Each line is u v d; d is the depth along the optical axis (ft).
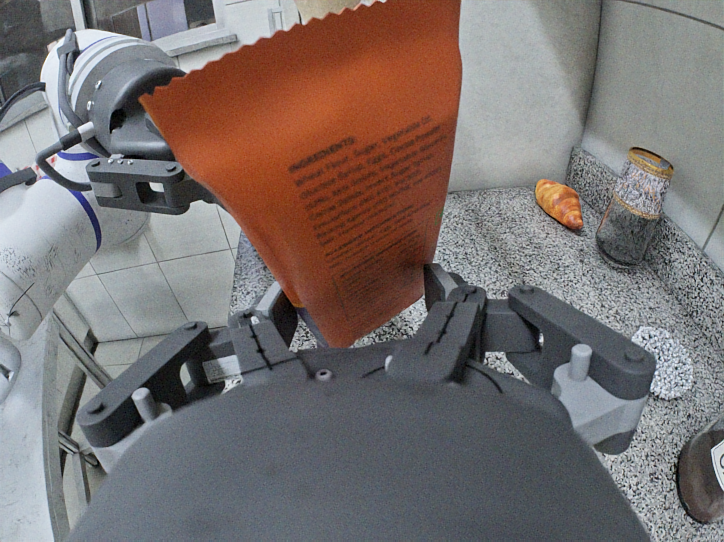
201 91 0.192
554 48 1.246
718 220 0.849
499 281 1.225
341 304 0.452
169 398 0.290
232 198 0.248
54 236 0.745
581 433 0.192
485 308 0.357
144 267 4.056
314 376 0.259
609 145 1.397
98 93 0.570
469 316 0.277
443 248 1.379
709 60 0.657
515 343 0.352
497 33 1.200
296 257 0.324
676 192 1.045
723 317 0.817
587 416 0.194
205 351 0.359
